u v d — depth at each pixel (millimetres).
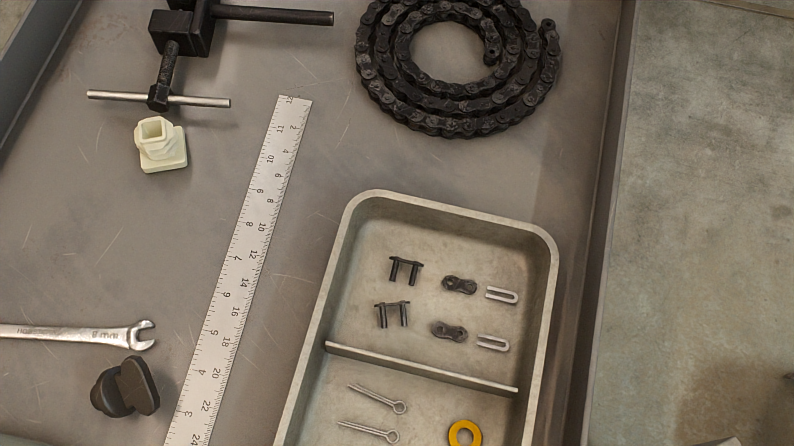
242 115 487
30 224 449
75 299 429
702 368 1164
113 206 456
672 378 1156
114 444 395
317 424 401
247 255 443
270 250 446
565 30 524
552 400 410
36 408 402
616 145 441
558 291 438
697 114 1374
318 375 409
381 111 491
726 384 1154
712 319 1200
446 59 511
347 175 469
